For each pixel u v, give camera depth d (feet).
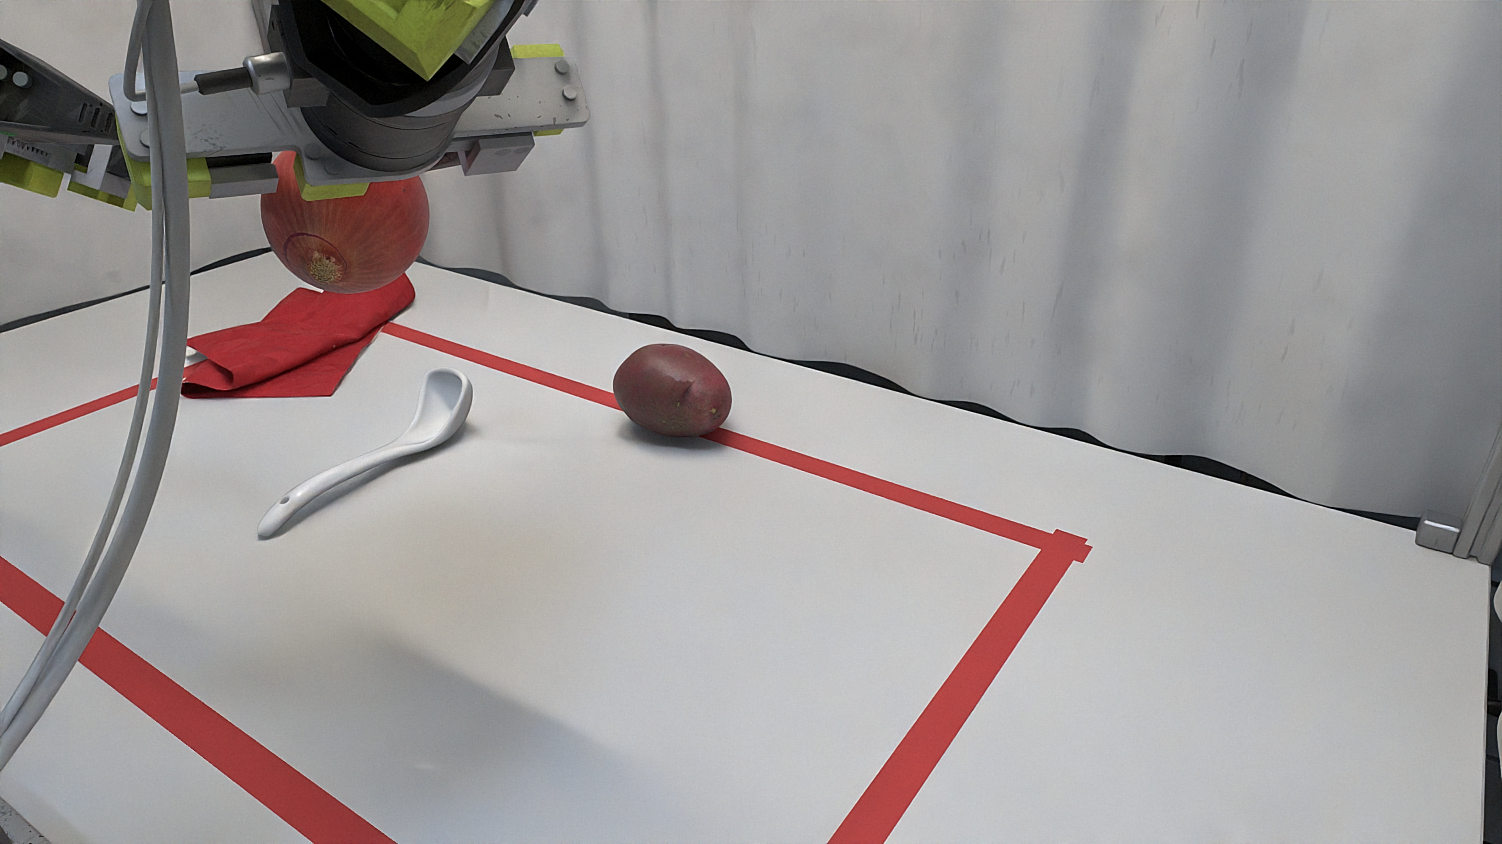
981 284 2.448
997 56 2.200
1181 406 2.296
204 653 1.769
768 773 1.525
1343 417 2.072
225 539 2.074
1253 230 2.089
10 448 2.410
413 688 1.689
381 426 2.498
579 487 2.243
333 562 2.002
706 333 3.272
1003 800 1.479
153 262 0.990
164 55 0.922
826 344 2.799
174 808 1.475
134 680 1.710
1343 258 1.975
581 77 2.892
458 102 1.062
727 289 2.928
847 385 2.687
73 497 2.218
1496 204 1.821
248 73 1.008
